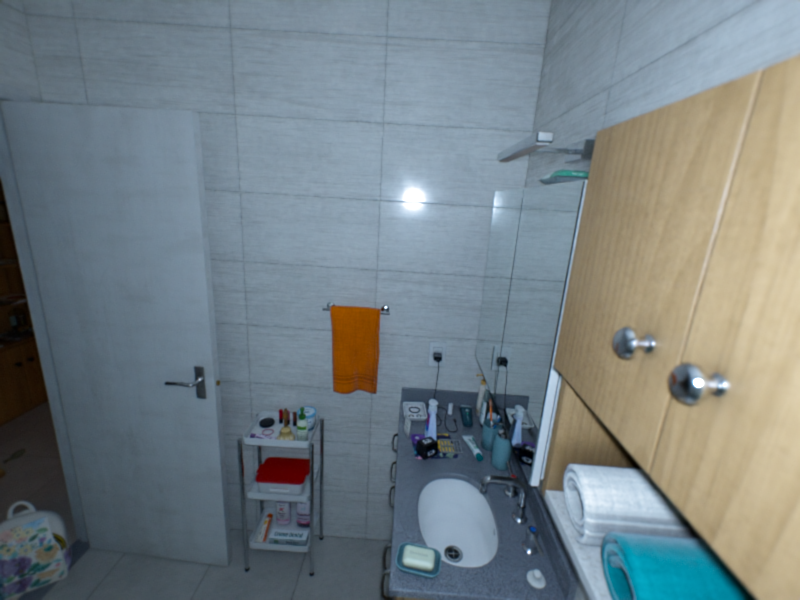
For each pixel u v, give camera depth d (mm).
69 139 1387
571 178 883
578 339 565
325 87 1480
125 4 1430
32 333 2972
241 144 1546
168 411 1655
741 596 432
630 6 854
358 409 1852
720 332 315
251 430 1752
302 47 1446
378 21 1415
